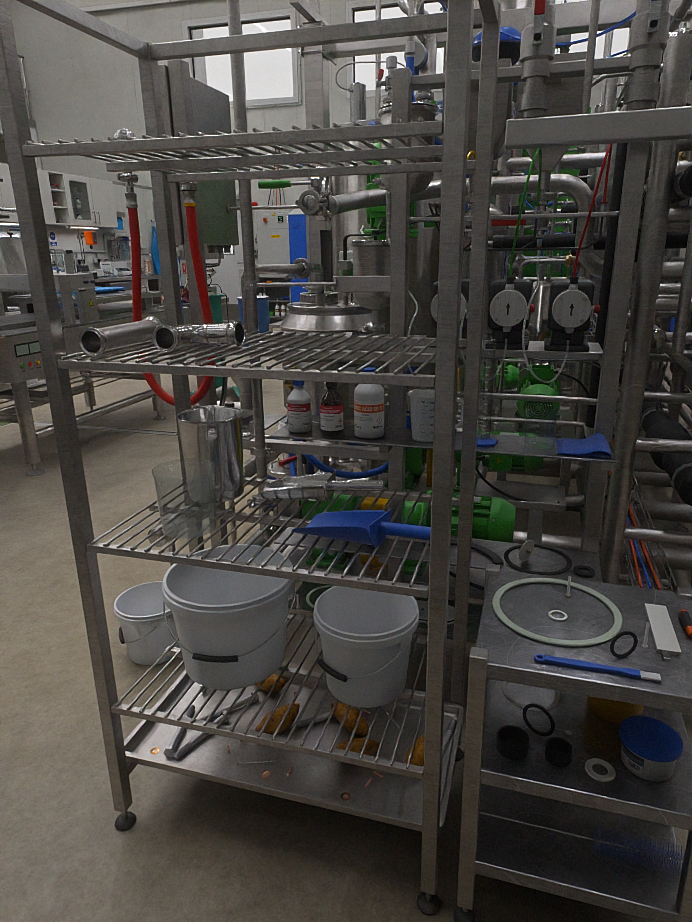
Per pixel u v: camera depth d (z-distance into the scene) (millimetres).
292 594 1410
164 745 1494
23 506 3296
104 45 10913
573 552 1645
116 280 8680
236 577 1573
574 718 1238
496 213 2475
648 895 1124
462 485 1406
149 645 1990
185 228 1693
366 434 1589
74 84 11269
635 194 1382
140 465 3905
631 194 1384
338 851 1394
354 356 1182
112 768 1407
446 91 822
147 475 3730
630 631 1050
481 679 1059
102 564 2675
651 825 1256
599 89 9122
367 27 1189
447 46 807
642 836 1233
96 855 1395
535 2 1193
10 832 1454
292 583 1409
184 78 1585
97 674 1331
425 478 2749
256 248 11239
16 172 1030
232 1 1438
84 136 11509
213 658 1338
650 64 1197
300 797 1332
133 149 964
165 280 1457
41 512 3217
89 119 11386
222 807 1506
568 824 1258
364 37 1199
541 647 1090
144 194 10308
